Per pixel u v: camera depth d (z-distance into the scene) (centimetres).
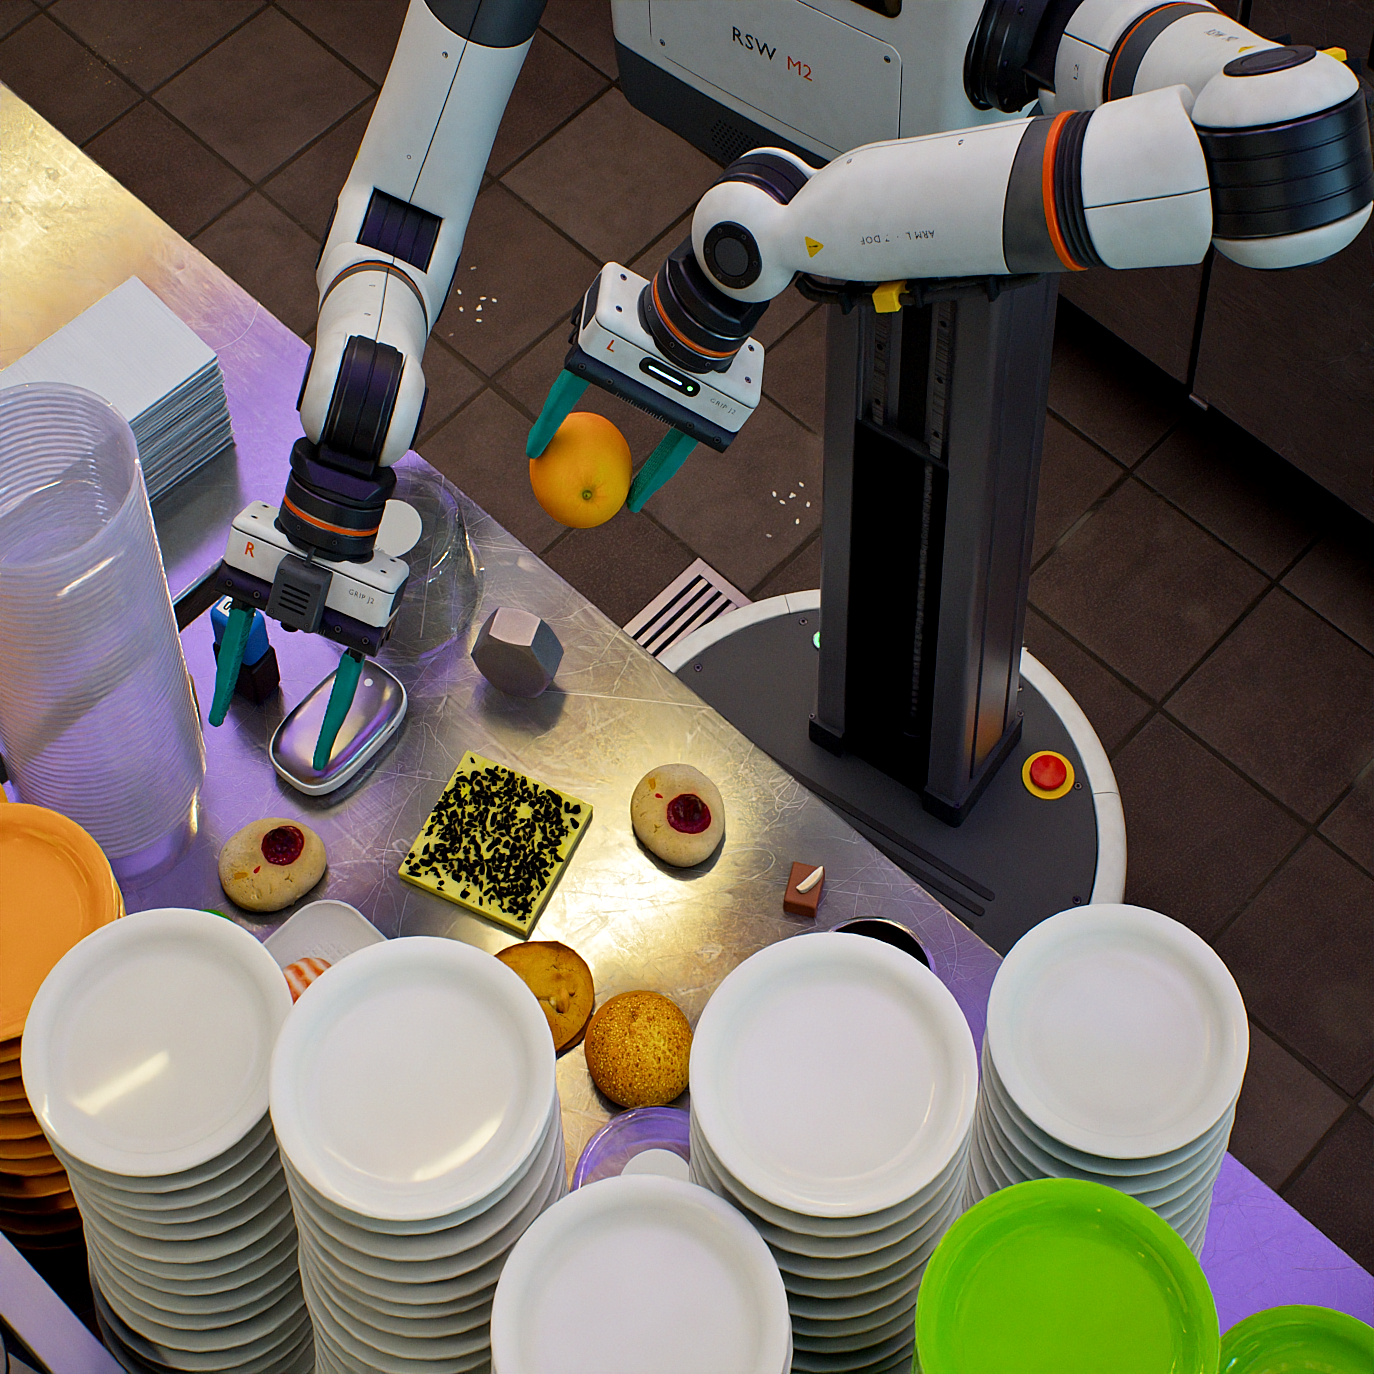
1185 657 329.2
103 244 241.9
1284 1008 305.9
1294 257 159.3
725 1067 158.4
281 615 192.7
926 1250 160.2
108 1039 167.1
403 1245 156.8
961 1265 151.7
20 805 183.6
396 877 209.7
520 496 343.2
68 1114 164.1
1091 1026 175.2
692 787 210.7
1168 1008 175.7
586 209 366.5
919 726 290.0
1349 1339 187.1
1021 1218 153.1
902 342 248.5
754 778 213.4
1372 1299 191.4
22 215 243.8
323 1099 158.1
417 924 207.6
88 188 245.2
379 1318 163.2
